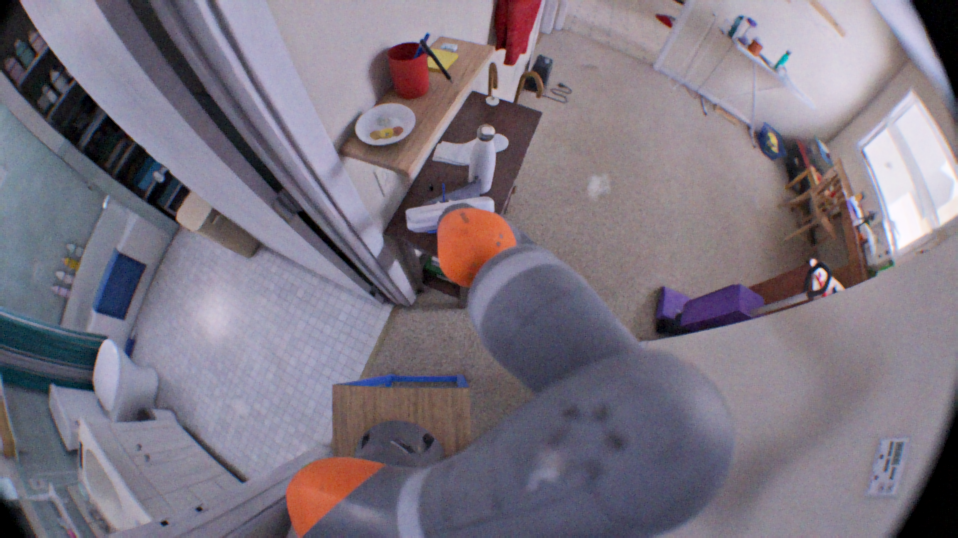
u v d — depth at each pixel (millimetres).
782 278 960
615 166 1919
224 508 479
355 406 697
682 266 1662
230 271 1607
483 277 327
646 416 107
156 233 1521
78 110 799
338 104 441
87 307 1264
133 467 586
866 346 243
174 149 472
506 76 1563
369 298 1530
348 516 233
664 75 2430
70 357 793
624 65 2420
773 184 1994
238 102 297
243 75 249
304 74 338
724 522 418
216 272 1602
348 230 661
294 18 266
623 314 1556
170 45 359
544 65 1946
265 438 1272
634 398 116
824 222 1345
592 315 258
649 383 121
